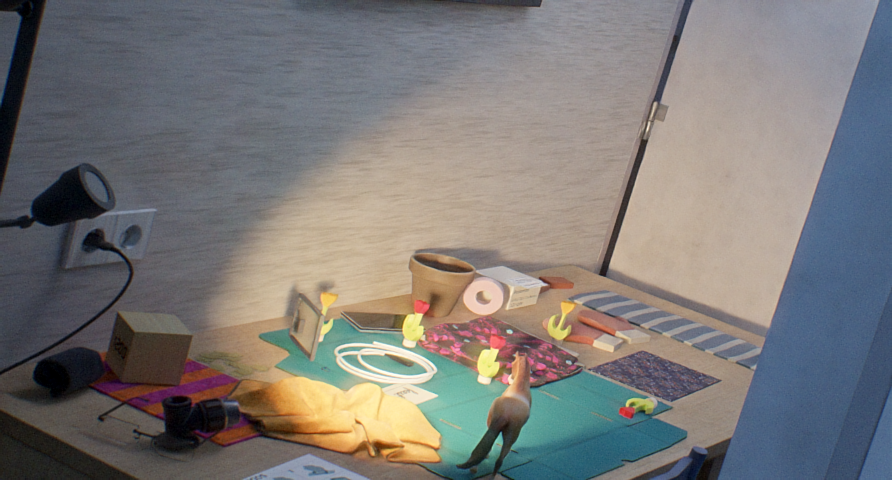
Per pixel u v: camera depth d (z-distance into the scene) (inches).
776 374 36.51
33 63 87.84
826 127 140.63
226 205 104.74
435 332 113.73
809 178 141.51
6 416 87.97
